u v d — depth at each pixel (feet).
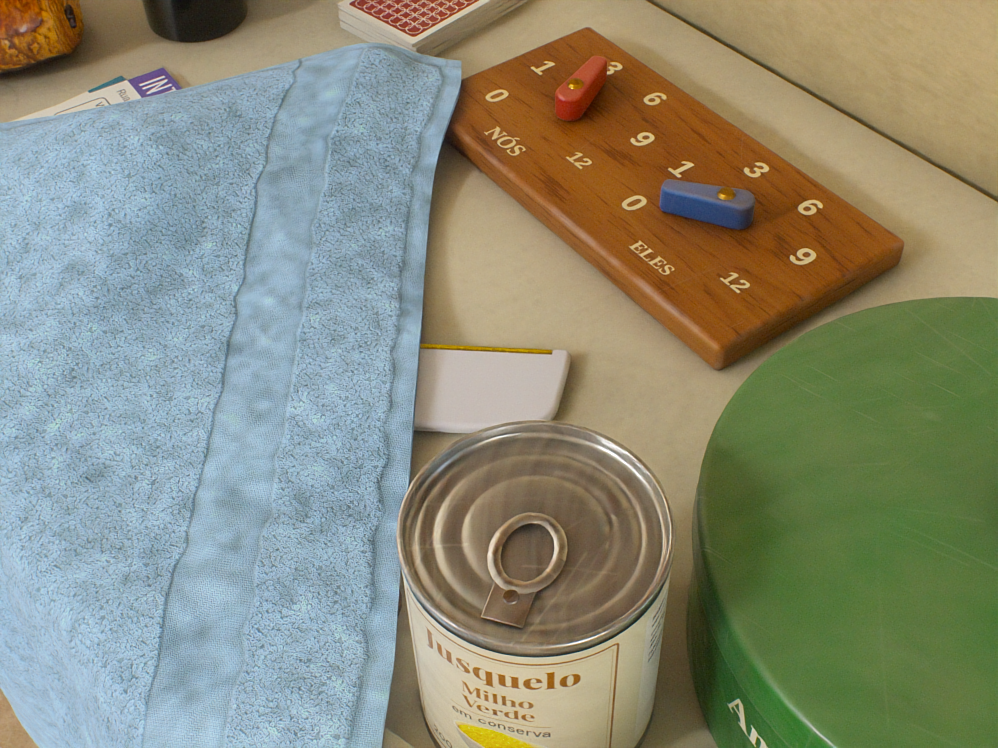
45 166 1.725
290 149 1.781
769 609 1.079
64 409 1.509
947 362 1.274
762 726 1.093
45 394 1.516
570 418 1.526
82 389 1.530
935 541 1.119
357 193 1.766
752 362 1.584
